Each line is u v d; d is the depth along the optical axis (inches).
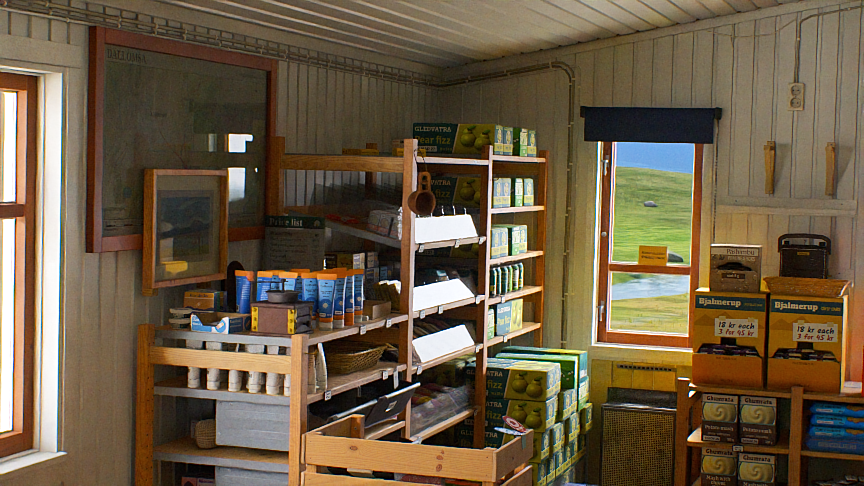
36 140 148.02
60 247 147.80
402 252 186.46
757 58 242.28
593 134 248.57
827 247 237.00
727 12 240.34
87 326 153.18
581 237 252.63
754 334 227.94
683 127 243.68
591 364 252.66
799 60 240.02
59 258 147.73
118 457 160.22
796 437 223.84
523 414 219.53
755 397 227.54
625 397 250.83
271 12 180.28
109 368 157.68
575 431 237.91
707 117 242.35
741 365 227.24
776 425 228.18
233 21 180.91
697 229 248.98
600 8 215.98
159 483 169.34
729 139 243.97
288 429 158.50
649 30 247.53
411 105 246.19
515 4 201.28
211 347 161.27
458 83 258.21
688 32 245.45
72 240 149.28
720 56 243.92
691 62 245.49
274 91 191.90
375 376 176.29
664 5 222.31
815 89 239.46
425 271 211.14
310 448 130.20
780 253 238.24
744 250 228.66
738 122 243.40
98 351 155.82
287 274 166.41
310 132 206.14
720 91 244.14
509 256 231.01
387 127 235.24
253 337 158.23
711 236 245.53
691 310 249.83
